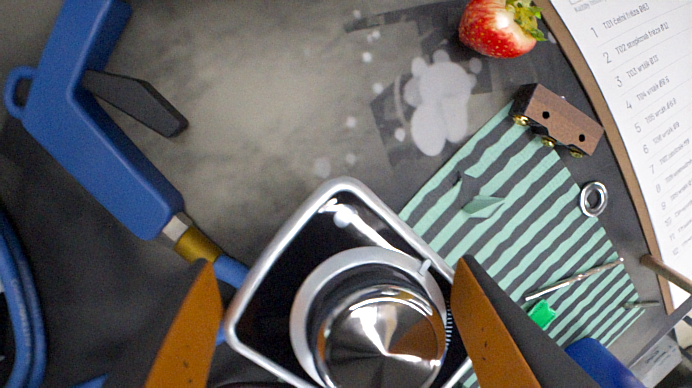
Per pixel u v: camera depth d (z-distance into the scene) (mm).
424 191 154
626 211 208
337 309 70
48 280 79
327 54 93
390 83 113
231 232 127
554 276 222
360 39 94
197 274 61
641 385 234
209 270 66
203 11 52
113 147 62
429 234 171
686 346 2357
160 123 70
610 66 131
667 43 124
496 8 81
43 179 51
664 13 108
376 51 100
